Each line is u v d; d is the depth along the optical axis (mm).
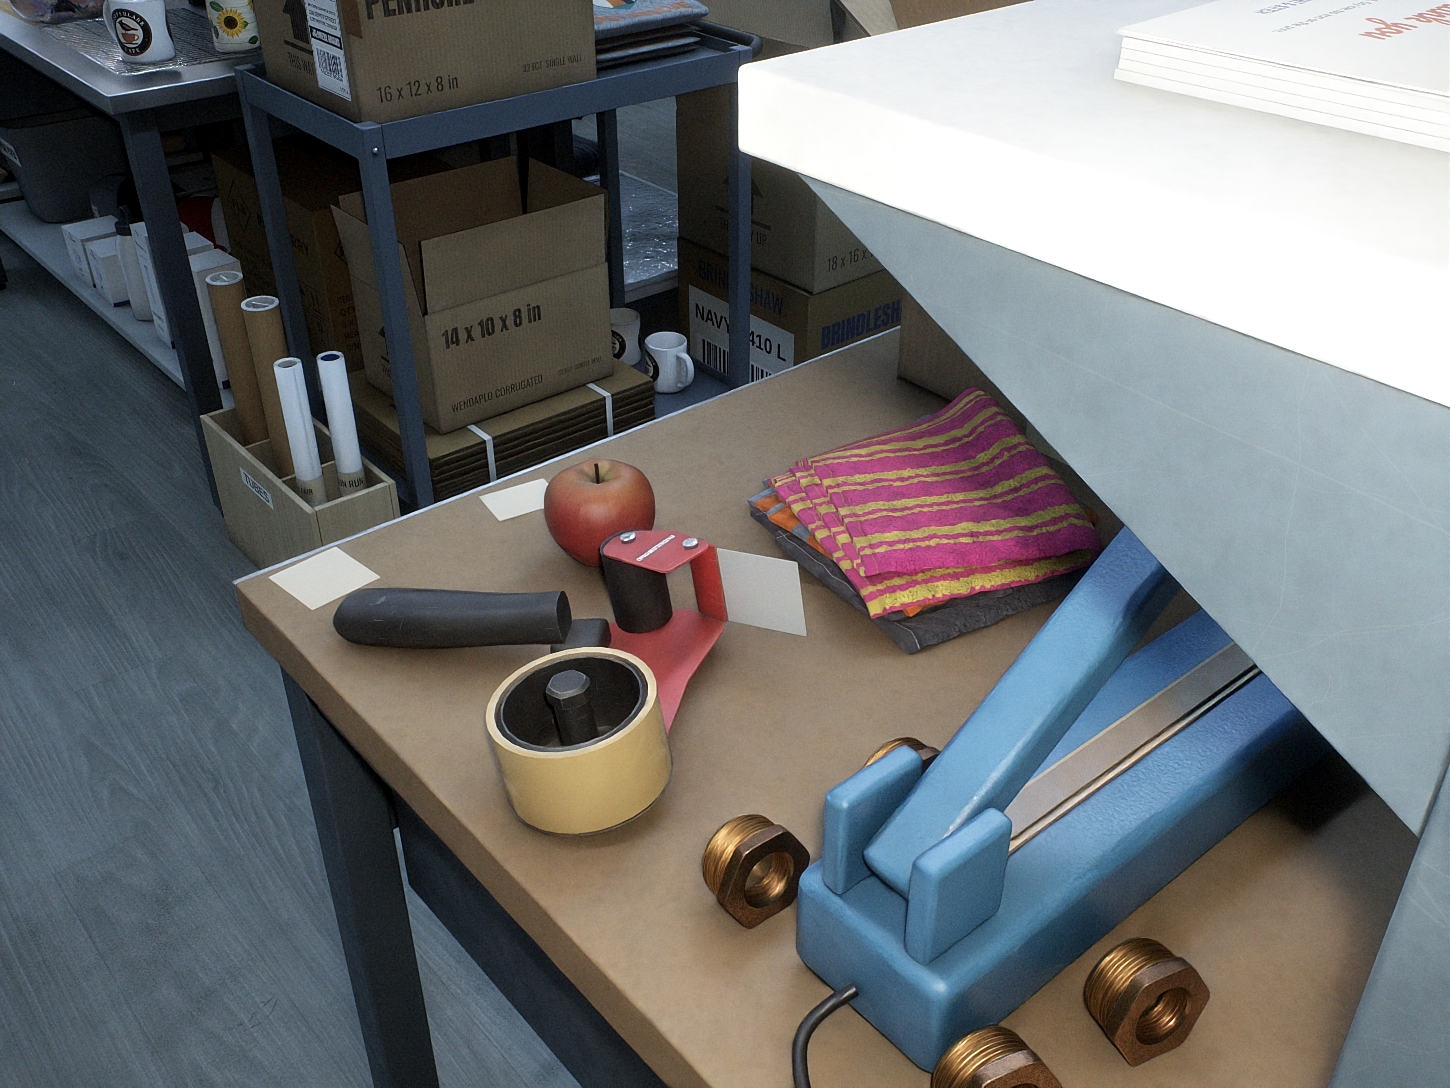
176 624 2320
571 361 2444
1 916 1791
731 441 1003
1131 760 628
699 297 2941
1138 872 602
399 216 2396
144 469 2754
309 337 2708
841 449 923
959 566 797
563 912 630
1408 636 257
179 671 2214
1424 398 238
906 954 539
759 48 2371
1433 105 279
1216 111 305
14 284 3538
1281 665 281
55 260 3146
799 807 687
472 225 2496
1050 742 553
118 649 2262
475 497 936
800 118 329
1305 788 700
